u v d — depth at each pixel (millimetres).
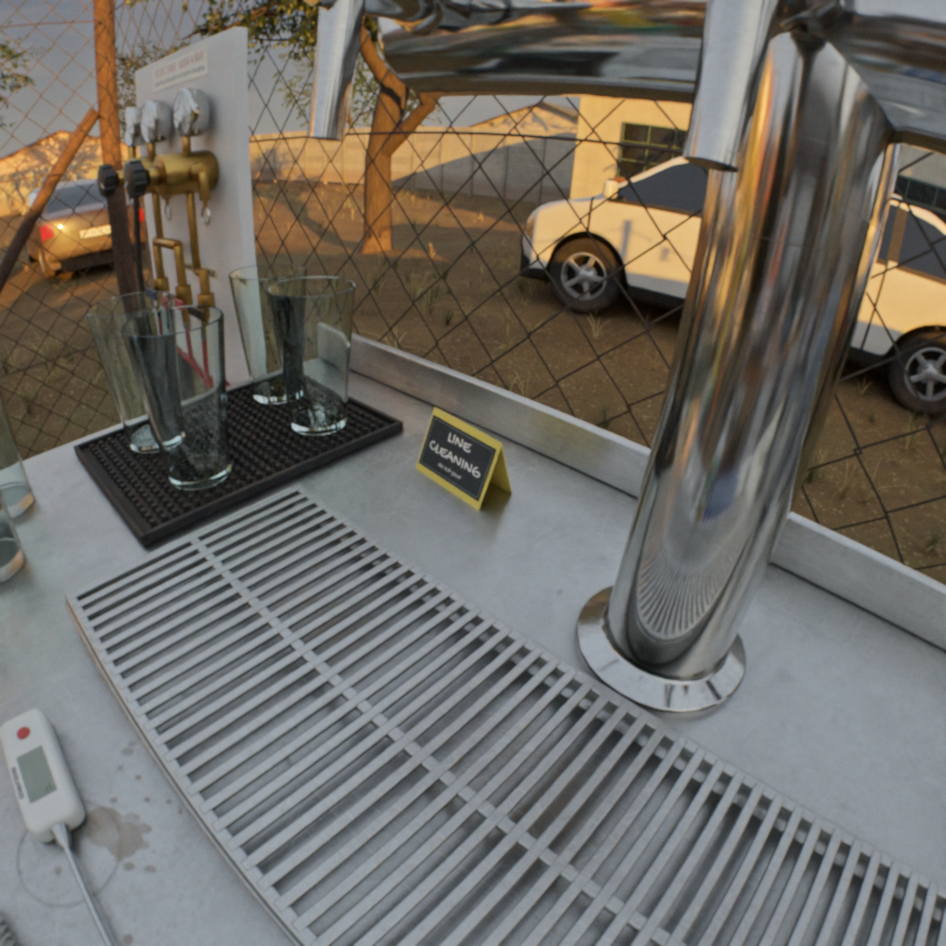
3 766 256
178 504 476
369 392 706
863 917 213
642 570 318
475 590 421
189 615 341
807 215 191
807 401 233
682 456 273
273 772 281
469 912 228
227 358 778
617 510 520
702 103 127
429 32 238
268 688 302
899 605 393
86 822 241
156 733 268
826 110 167
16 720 267
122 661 330
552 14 215
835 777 290
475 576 434
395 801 274
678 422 271
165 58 609
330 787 278
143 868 228
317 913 203
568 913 228
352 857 246
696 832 263
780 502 265
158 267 759
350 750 275
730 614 307
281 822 258
